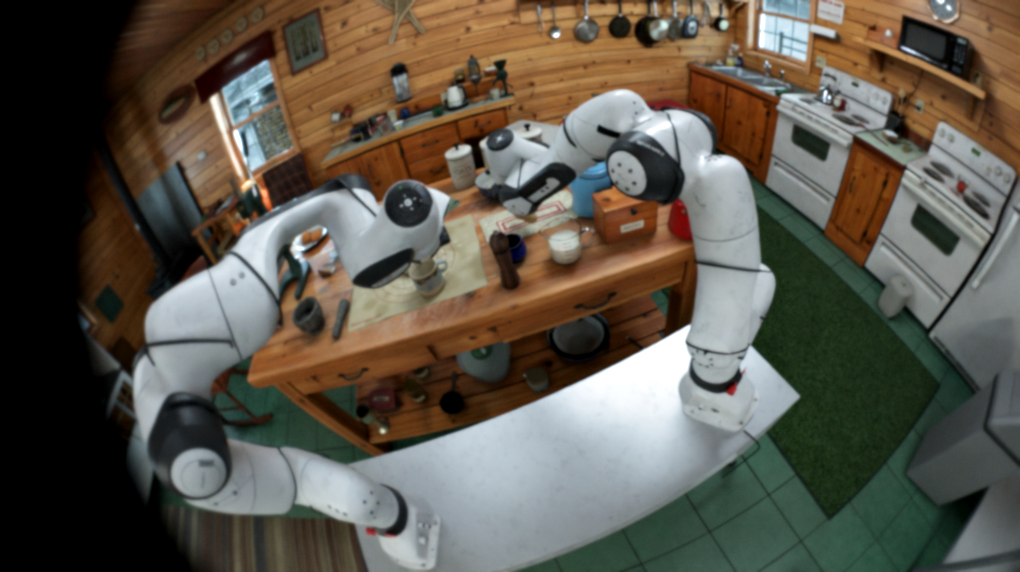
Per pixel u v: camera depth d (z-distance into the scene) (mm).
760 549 894
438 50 2361
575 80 3084
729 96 3030
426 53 2325
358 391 1296
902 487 902
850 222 2138
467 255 1053
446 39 2334
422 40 2236
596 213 1074
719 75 3022
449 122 2333
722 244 502
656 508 981
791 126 2443
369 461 627
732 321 536
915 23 1232
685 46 3274
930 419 1131
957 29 1091
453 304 897
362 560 725
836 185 2201
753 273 531
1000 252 945
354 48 1955
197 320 131
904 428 1151
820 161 2282
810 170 2411
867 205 1945
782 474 1166
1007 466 413
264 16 1245
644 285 1124
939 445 828
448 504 580
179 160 1241
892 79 1847
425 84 2491
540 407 819
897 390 1343
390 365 873
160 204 1189
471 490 621
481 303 901
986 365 1032
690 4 2915
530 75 2877
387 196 384
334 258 1038
